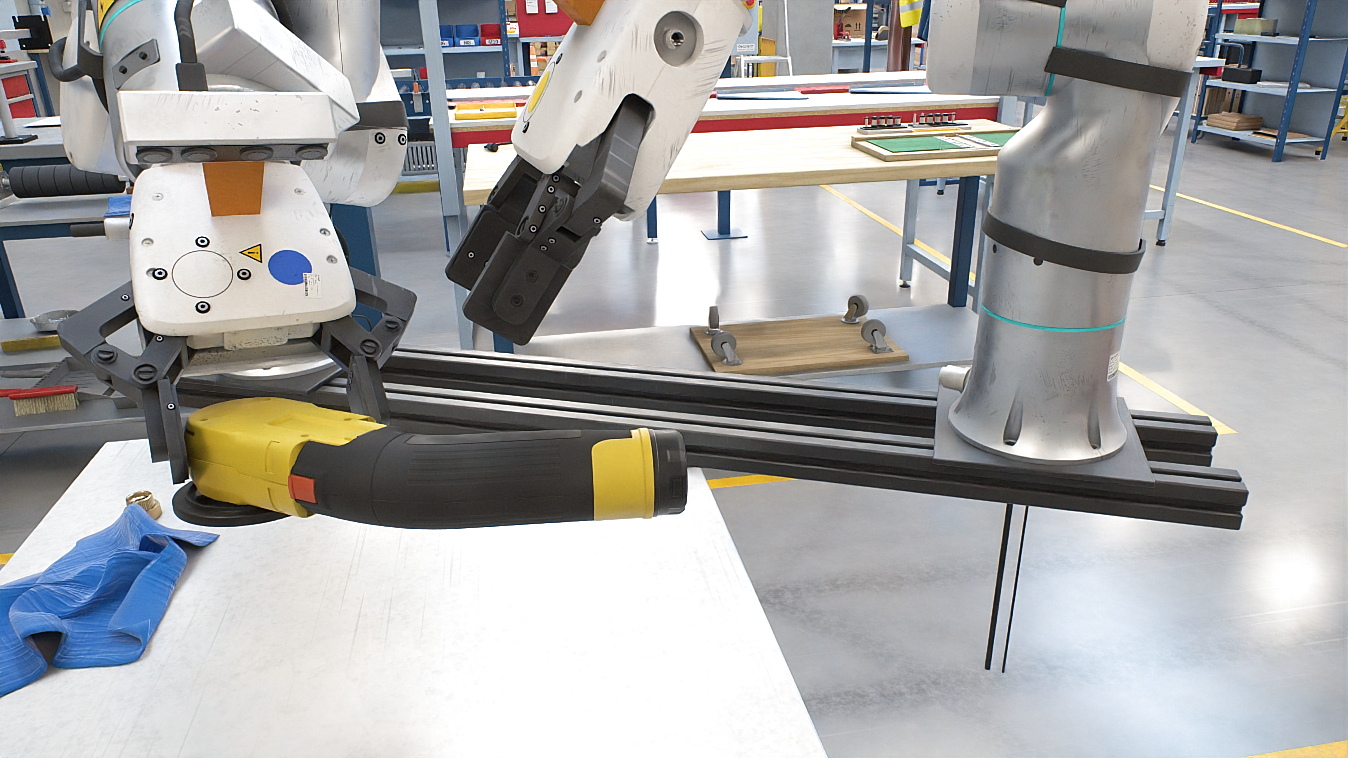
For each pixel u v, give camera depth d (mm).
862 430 1005
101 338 444
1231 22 10087
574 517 412
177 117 423
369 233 2777
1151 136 758
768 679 661
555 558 805
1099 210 769
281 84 512
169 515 884
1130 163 757
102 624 730
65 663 689
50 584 745
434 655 692
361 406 466
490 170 2509
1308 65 6884
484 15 6496
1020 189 792
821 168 2435
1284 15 7054
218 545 835
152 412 433
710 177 2379
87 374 2838
